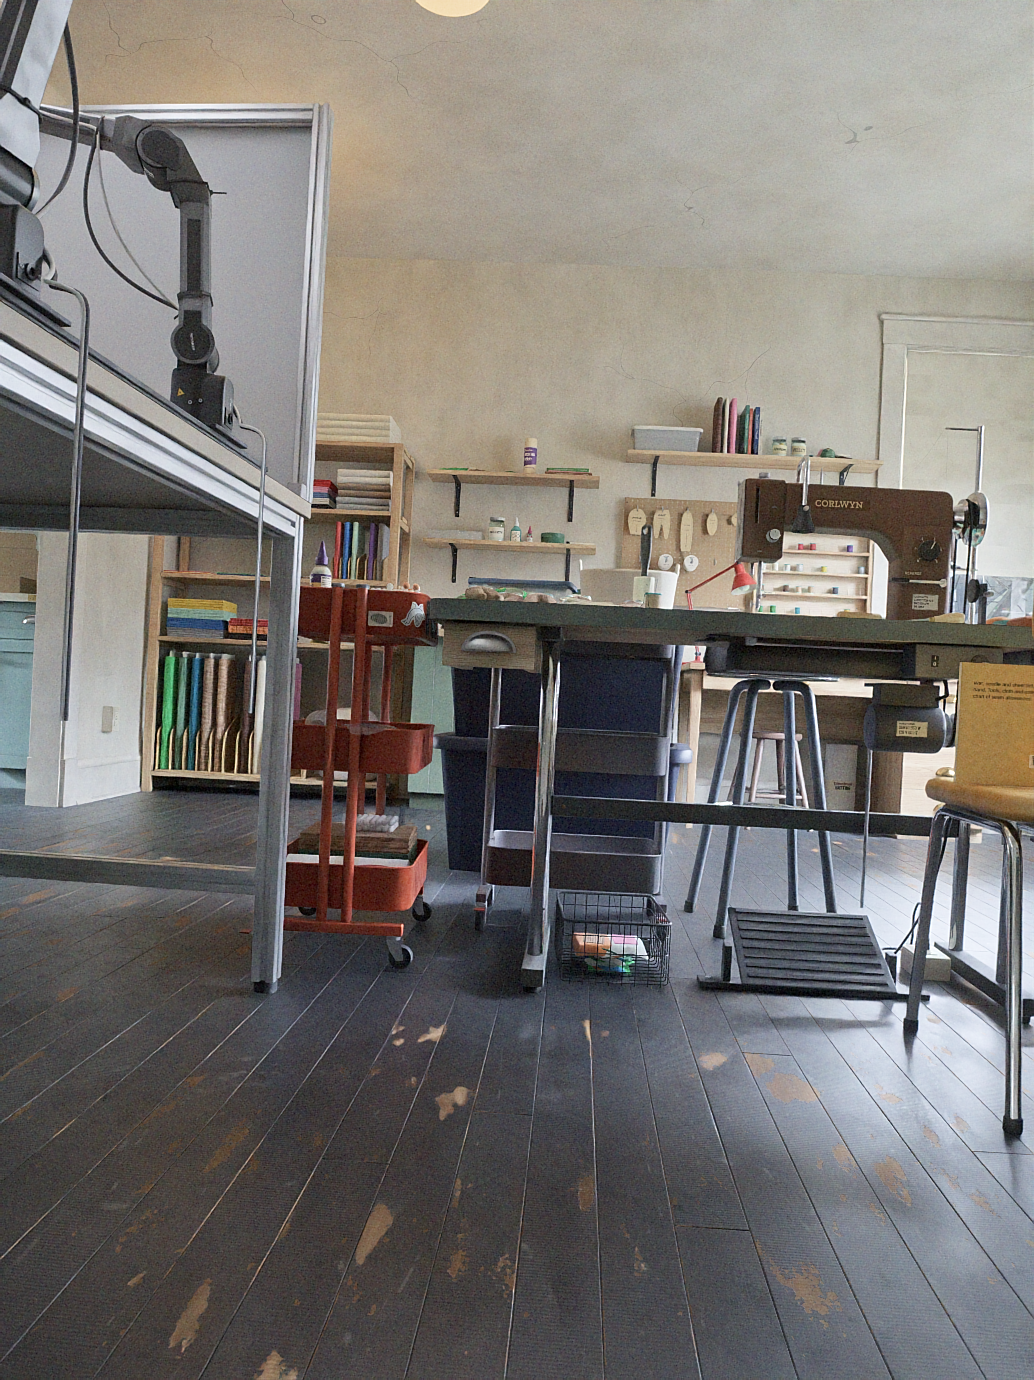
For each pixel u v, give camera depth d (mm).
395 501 4872
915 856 4062
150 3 3317
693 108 3779
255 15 3360
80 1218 1044
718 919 2476
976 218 4492
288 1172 1173
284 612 1841
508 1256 1021
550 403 5234
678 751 3064
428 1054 1582
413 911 2477
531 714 3182
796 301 5171
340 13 3332
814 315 5167
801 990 2027
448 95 3778
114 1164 1166
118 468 1509
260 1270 972
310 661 5299
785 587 5130
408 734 2070
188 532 1855
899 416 5130
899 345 5129
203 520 1863
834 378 5163
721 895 2484
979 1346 905
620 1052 1636
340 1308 919
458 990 1932
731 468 5190
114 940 2154
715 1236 1079
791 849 2761
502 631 1918
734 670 2030
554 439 5233
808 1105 1453
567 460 5230
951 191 4271
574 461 5229
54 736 4189
